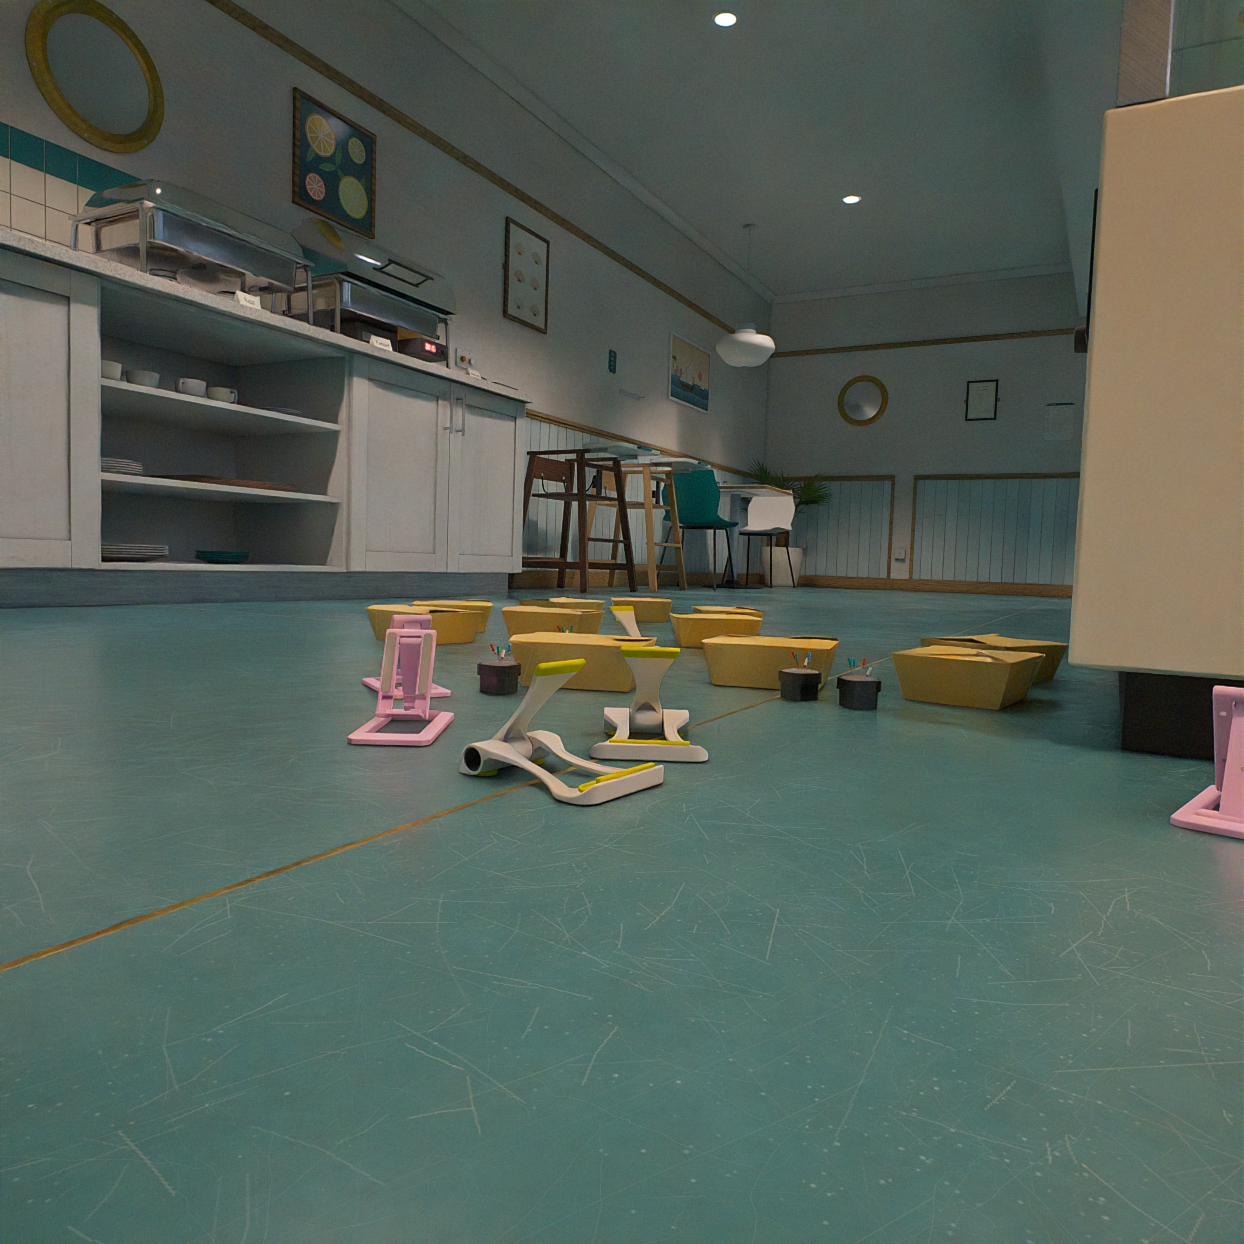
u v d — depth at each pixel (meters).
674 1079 0.294
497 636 1.931
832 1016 0.339
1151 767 0.809
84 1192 0.234
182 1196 0.234
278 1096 0.278
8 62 2.687
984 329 7.593
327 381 3.195
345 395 3.160
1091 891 0.484
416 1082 0.288
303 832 0.540
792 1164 0.254
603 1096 0.284
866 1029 0.330
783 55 4.450
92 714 0.892
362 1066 0.296
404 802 0.613
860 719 1.015
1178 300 0.817
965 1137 0.269
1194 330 0.812
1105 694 1.306
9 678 1.108
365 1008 0.334
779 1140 0.265
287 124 3.574
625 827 0.572
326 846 0.516
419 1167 0.248
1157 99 0.821
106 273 2.351
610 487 5.535
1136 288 0.832
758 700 1.134
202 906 0.423
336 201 3.798
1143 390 0.833
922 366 7.839
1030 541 7.483
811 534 8.351
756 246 7.119
